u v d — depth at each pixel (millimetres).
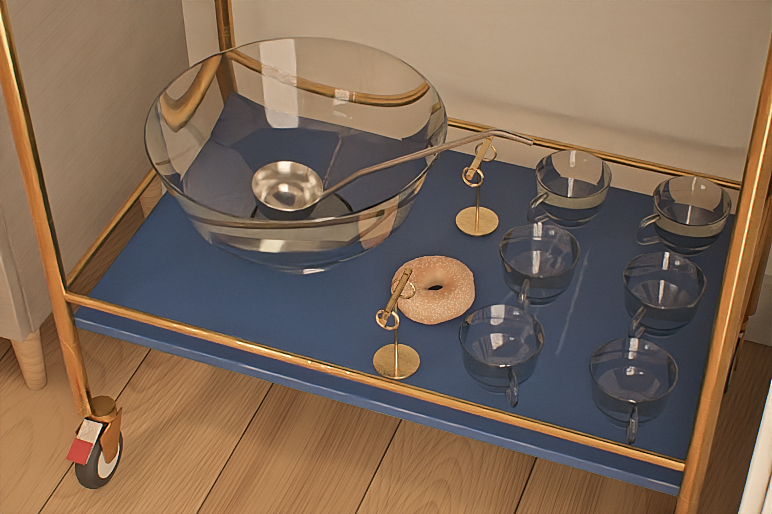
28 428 1667
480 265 1515
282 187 1549
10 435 1660
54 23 1455
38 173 1329
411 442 1646
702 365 1409
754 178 1038
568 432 1298
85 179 1593
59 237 1569
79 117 1548
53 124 1500
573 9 1560
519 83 1649
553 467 1618
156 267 1518
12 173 1447
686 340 1434
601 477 1607
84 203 1604
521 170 1628
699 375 1399
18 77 1258
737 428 1657
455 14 1620
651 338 1436
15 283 1508
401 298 1451
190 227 1563
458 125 1630
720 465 1618
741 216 1066
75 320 1466
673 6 1514
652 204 1583
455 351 1426
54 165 1522
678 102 1589
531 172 1625
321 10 1684
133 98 1656
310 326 1453
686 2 1506
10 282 1498
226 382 1716
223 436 1656
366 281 1499
